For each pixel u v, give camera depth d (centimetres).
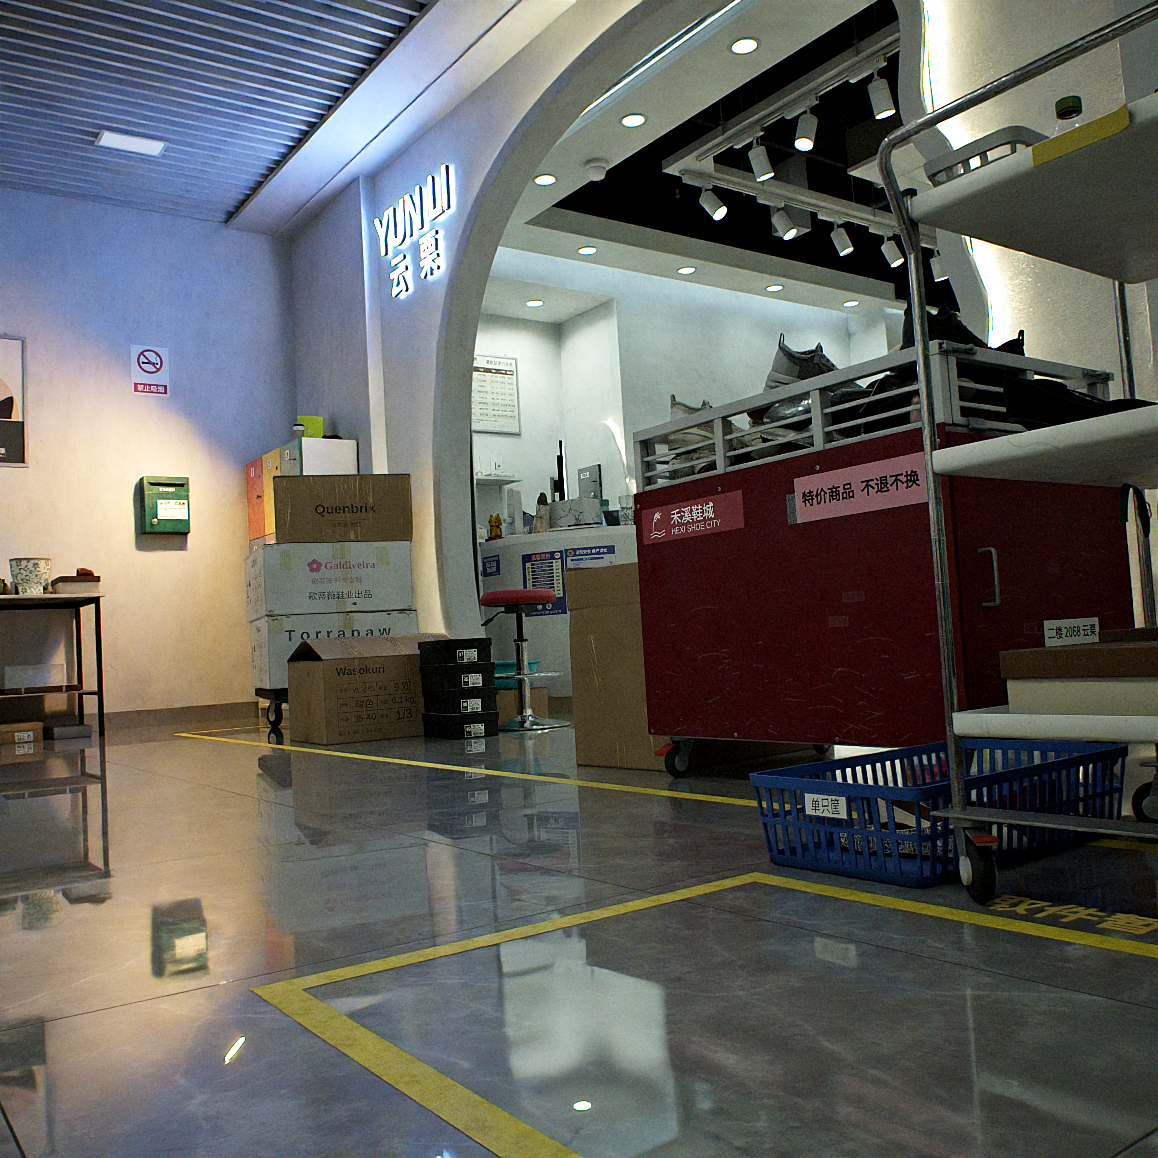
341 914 142.0
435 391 551.4
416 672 445.1
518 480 716.2
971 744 187.7
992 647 198.9
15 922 146.5
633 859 167.3
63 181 605.3
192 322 664.4
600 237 648.9
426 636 466.6
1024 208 133.3
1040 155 120.9
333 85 529.4
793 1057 85.1
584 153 532.2
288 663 459.1
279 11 461.9
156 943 131.7
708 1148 70.6
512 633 559.5
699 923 127.4
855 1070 81.8
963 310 301.6
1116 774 222.4
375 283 618.2
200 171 609.9
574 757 323.8
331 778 304.4
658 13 408.8
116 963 123.5
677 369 748.2
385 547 507.3
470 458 575.9
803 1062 84.0
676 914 132.2
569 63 465.4
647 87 471.0
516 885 153.7
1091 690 122.7
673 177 717.7
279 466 626.0
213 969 119.2
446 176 546.5
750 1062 84.7
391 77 514.1
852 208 646.0
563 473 592.8
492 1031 95.1
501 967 114.3
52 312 617.9
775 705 232.3
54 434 613.4
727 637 244.1
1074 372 225.4
